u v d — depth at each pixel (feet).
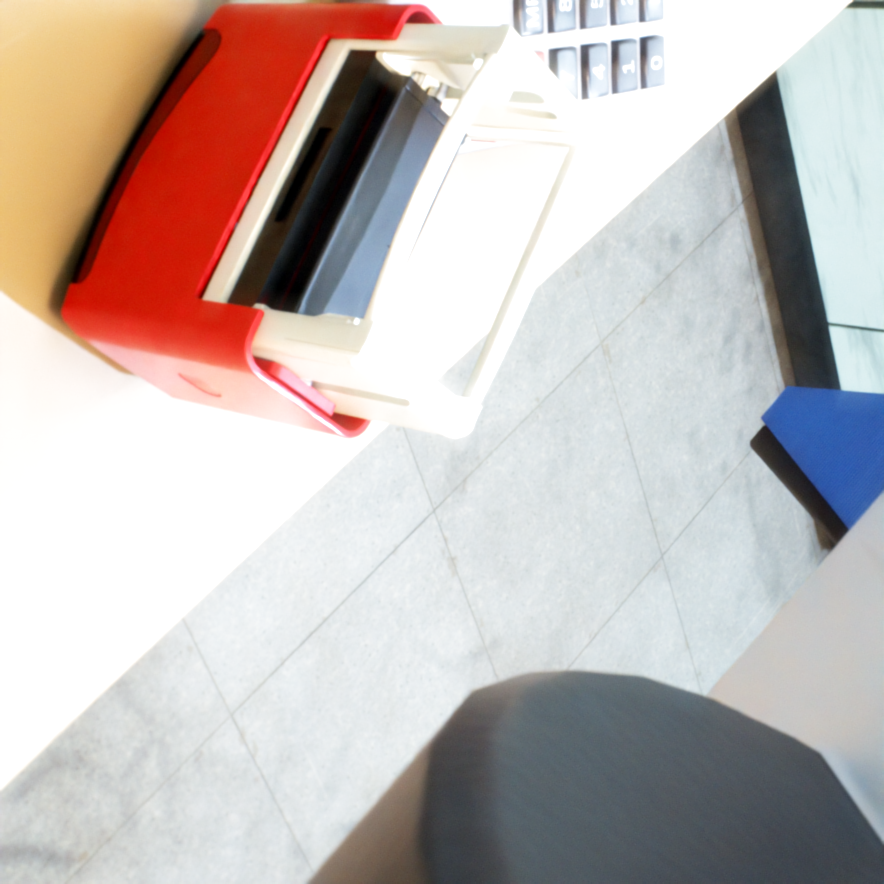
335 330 1.113
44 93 1.237
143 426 1.359
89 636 1.334
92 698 1.343
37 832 4.237
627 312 6.220
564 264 5.870
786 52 2.136
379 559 5.258
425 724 5.534
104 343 1.237
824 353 7.145
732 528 7.036
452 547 5.549
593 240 5.993
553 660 6.095
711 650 7.016
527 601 5.924
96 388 1.314
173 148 1.271
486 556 5.703
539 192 1.757
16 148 1.222
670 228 6.386
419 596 5.437
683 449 6.647
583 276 5.970
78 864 4.362
